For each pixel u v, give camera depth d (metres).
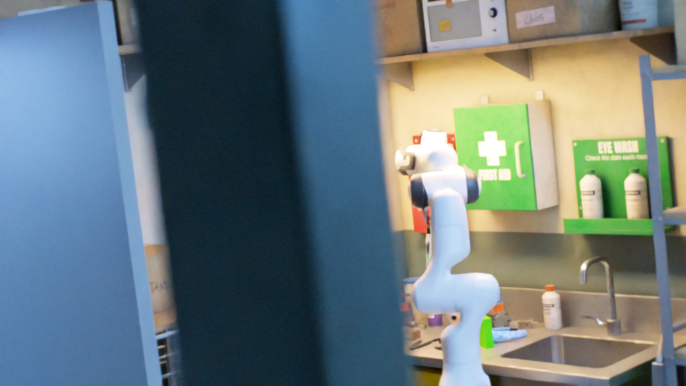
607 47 4.032
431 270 3.605
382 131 0.284
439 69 4.550
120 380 2.790
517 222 4.406
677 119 3.894
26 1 3.382
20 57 2.841
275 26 0.264
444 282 3.587
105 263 2.759
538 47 4.224
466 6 4.080
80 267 2.819
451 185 3.688
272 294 0.279
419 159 3.895
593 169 4.076
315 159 0.270
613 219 3.994
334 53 0.274
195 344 0.303
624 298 4.113
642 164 3.988
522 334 4.192
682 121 3.883
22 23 2.816
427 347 4.213
